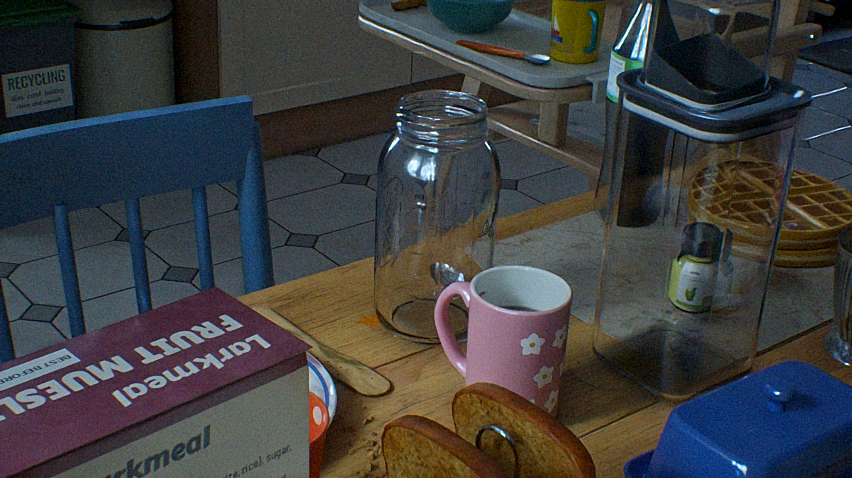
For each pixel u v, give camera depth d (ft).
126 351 1.719
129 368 1.680
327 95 10.796
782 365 2.868
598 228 4.004
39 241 9.197
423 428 2.245
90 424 1.557
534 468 2.314
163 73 10.146
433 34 5.523
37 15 9.071
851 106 12.923
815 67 14.116
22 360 1.685
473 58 5.322
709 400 2.717
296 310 3.427
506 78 5.181
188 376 1.669
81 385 1.636
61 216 3.509
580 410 3.044
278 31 10.251
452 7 5.558
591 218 4.072
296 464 1.819
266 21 10.142
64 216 3.514
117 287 8.612
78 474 1.532
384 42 10.996
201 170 3.721
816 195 4.021
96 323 8.153
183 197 10.036
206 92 10.328
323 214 9.869
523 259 3.774
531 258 3.783
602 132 6.318
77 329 3.613
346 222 9.753
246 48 10.118
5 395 1.607
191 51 10.368
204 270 3.840
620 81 2.919
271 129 10.759
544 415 2.302
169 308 1.834
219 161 3.741
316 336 3.305
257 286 3.928
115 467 1.570
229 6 9.851
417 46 5.595
